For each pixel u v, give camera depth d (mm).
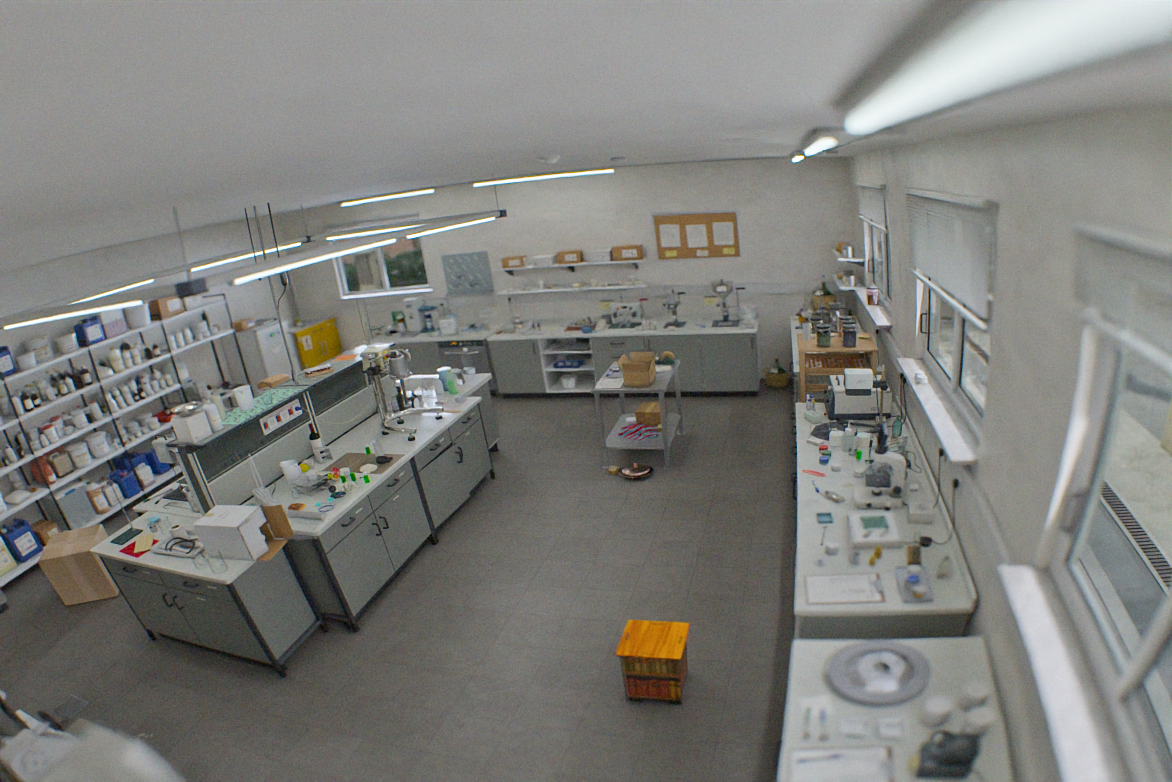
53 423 5115
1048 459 1779
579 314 8273
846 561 2865
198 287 2510
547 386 8032
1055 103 1062
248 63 514
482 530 5152
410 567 4690
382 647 3784
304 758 2834
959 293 2694
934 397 3350
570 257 7721
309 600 3831
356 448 4836
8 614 4006
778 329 7752
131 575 3488
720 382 7443
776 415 6872
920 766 1578
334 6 400
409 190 7405
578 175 7504
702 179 7193
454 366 8264
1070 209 1471
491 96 1013
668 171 7243
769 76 967
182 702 3215
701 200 7306
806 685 2135
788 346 7811
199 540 3571
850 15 531
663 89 1100
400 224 5826
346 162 1974
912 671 2061
